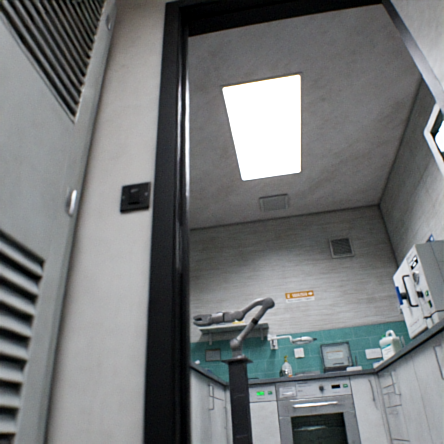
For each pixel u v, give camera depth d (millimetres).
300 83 2674
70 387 788
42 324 729
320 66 2562
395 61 2536
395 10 1322
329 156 3438
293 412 2811
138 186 1016
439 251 1793
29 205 743
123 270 913
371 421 2674
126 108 1222
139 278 894
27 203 737
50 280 780
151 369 766
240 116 2934
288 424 2774
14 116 726
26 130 762
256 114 2923
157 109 1190
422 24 1061
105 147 1146
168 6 1490
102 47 1236
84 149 1064
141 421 728
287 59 2503
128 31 1471
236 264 4188
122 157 1110
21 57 769
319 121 3036
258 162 3449
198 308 4007
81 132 1013
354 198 4094
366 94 2798
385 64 2558
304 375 2917
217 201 4017
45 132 834
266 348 3658
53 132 869
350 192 3985
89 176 1096
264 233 4320
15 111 731
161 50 1356
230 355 3688
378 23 2279
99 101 1270
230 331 3818
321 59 2511
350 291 3794
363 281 3820
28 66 792
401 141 3275
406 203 3368
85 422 745
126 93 1264
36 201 768
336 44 2410
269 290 3964
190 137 3135
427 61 1070
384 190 3962
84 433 734
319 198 4061
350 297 3763
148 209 994
